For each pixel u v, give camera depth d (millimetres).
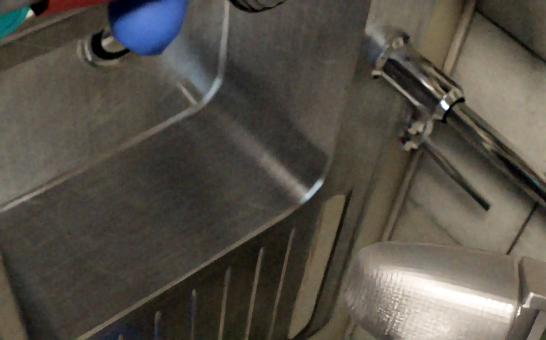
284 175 857
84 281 759
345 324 1282
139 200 821
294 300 1054
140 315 771
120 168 840
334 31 714
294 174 854
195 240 804
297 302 1067
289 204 845
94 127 803
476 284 148
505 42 776
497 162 684
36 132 750
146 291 763
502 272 152
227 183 850
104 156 843
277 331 1094
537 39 743
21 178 779
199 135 881
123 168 841
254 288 930
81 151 815
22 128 733
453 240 987
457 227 968
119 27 86
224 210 830
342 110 766
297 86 798
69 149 800
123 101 807
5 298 599
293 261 958
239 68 859
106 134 824
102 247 783
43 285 749
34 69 694
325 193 867
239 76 867
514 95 798
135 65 782
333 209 920
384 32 714
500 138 684
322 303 1120
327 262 1026
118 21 85
